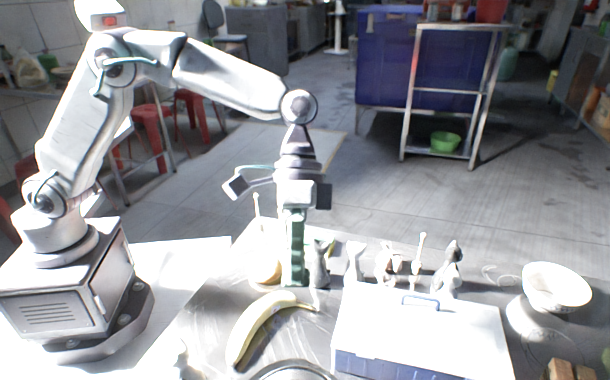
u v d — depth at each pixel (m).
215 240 1.045
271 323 0.664
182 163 2.909
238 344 0.590
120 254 0.765
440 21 2.383
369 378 0.573
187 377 0.519
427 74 2.985
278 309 0.679
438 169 2.823
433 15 2.354
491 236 2.089
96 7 0.814
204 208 2.340
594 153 3.086
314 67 6.068
